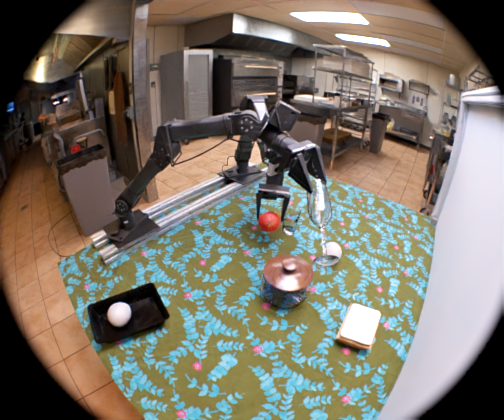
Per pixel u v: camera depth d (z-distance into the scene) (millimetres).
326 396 395
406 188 2976
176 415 339
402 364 433
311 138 2890
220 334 550
